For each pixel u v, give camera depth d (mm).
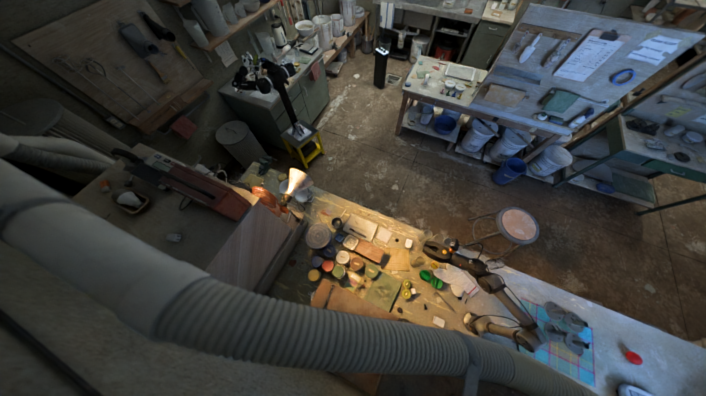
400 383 575
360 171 2717
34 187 327
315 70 2439
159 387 344
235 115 2503
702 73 1599
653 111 1909
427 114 2467
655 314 1949
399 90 3455
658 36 1248
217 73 2120
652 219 2380
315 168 2744
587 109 1714
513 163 2471
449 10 2934
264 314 274
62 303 417
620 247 2237
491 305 1197
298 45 2552
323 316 316
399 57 3781
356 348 304
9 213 276
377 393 587
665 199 2495
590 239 2280
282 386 500
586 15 1299
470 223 2376
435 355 367
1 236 278
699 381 1036
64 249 261
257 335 258
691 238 2276
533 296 1217
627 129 1968
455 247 853
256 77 2028
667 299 2005
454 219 2400
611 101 1604
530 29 1446
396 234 1395
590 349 1098
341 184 2628
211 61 2016
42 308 382
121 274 253
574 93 1660
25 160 768
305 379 578
